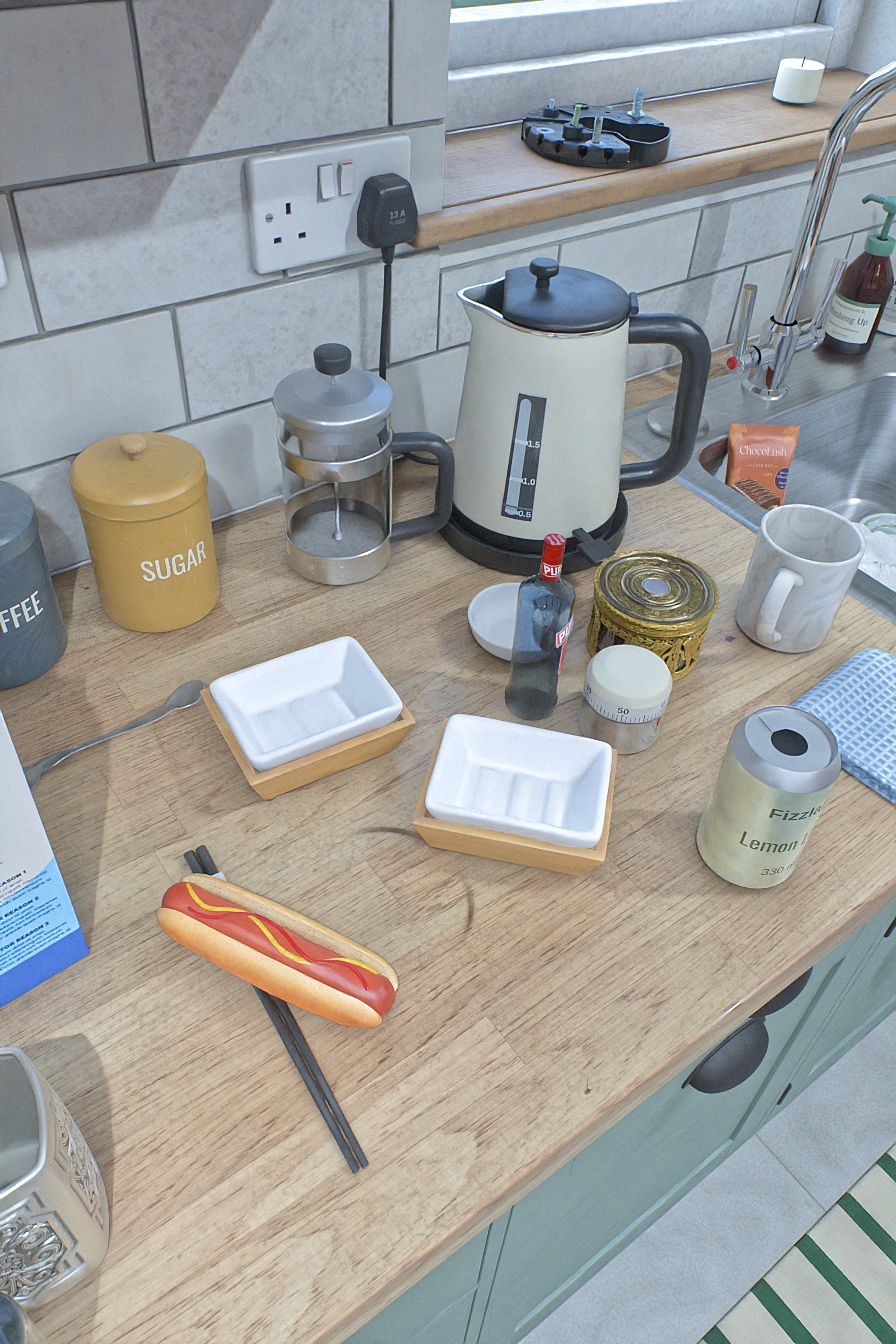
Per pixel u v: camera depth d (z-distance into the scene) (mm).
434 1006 589
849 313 1208
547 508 856
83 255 719
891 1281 1315
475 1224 522
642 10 1143
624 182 968
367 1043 570
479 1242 734
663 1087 806
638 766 734
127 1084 547
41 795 686
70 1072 550
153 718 742
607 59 1109
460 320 965
